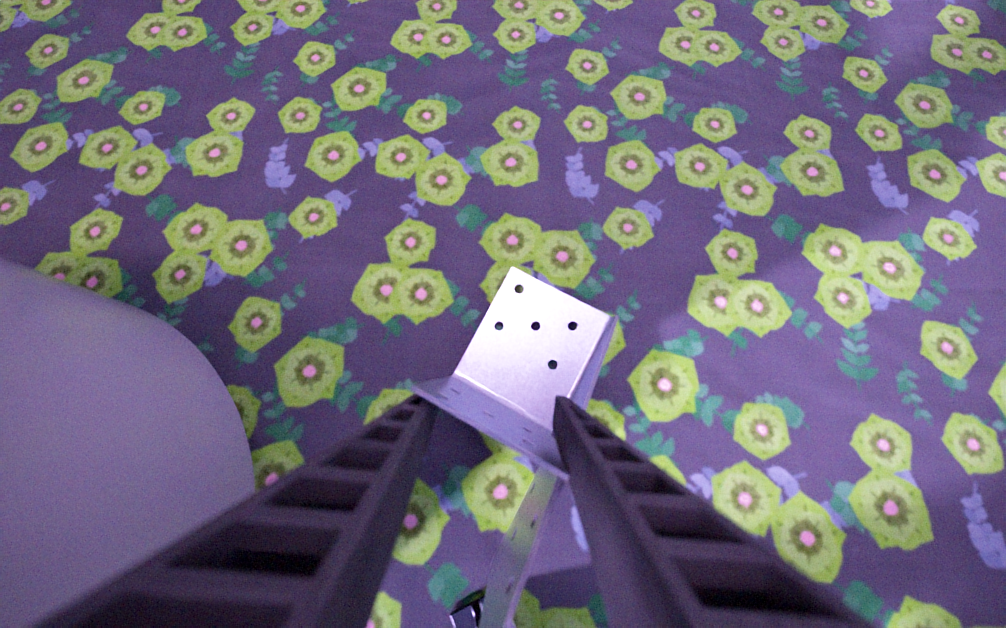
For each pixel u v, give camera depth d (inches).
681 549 2.00
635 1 8.68
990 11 8.58
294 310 6.59
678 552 1.97
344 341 6.44
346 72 8.09
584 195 7.24
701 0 8.68
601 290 6.69
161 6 8.64
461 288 6.70
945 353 6.37
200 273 6.79
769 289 6.69
